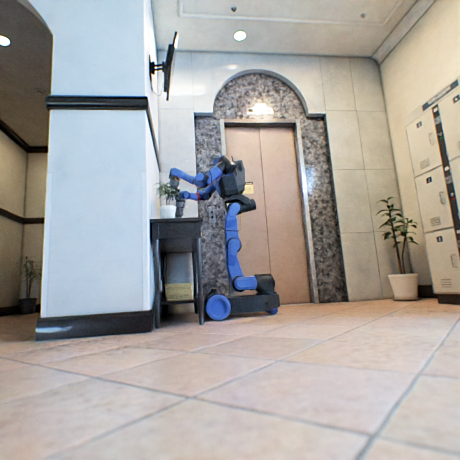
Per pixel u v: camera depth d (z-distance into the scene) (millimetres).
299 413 719
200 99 4173
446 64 3459
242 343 1609
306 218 4136
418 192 3197
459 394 773
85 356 1522
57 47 2574
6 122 5558
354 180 4226
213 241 3949
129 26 2687
